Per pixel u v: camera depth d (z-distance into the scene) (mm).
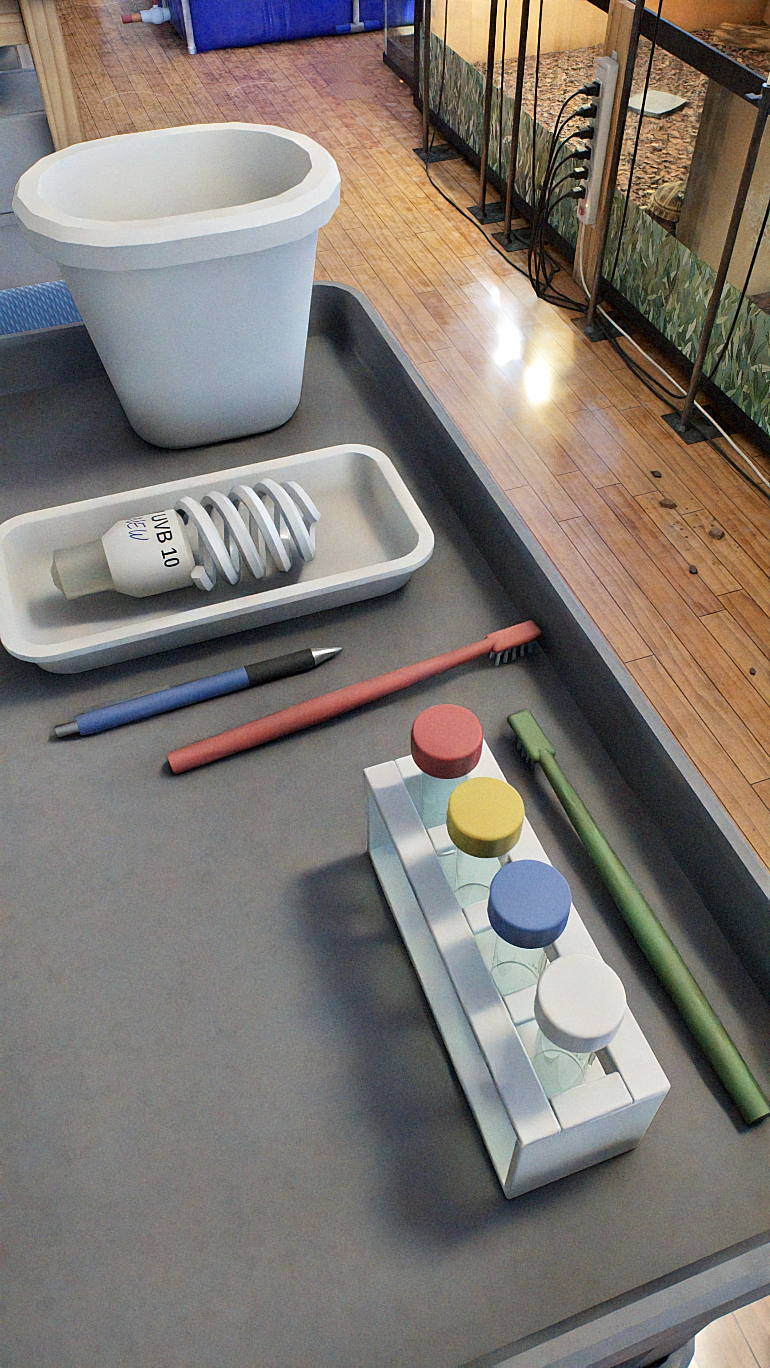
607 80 2115
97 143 554
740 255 2165
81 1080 367
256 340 566
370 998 386
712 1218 336
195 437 609
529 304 2444
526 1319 317
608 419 2124
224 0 3538
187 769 455
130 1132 355
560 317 2402
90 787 453
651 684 1633
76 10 3943
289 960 397
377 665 501
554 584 485
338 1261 328
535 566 495
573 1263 327
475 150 2898
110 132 3158
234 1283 324
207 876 422
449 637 513
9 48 2482
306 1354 312
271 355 580
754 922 379
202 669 500
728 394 2071
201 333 550
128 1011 384
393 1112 359
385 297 2473
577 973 289
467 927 341
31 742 470
